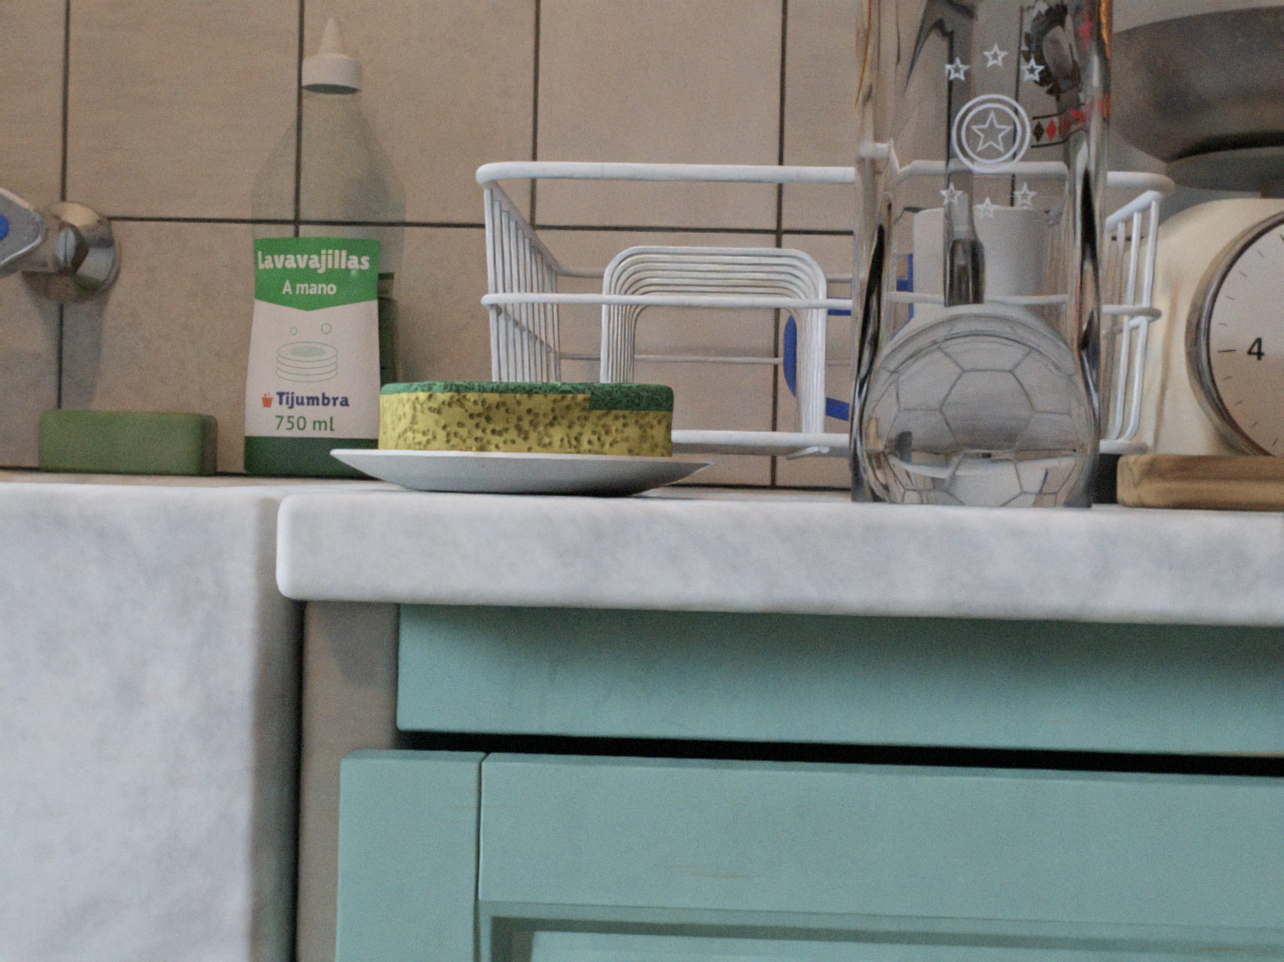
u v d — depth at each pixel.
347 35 1.113
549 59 1.108
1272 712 0.541
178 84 1.117
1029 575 0.507
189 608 0.534
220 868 0.534
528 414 0.576
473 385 0.569
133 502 0.536
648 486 0.587
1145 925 0.523
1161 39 0.915
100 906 0.535
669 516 0.512
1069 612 0.508
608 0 1.106
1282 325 0.896
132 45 1.118
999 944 0.531
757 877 0.527
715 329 1.105
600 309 1.107
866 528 0.509
